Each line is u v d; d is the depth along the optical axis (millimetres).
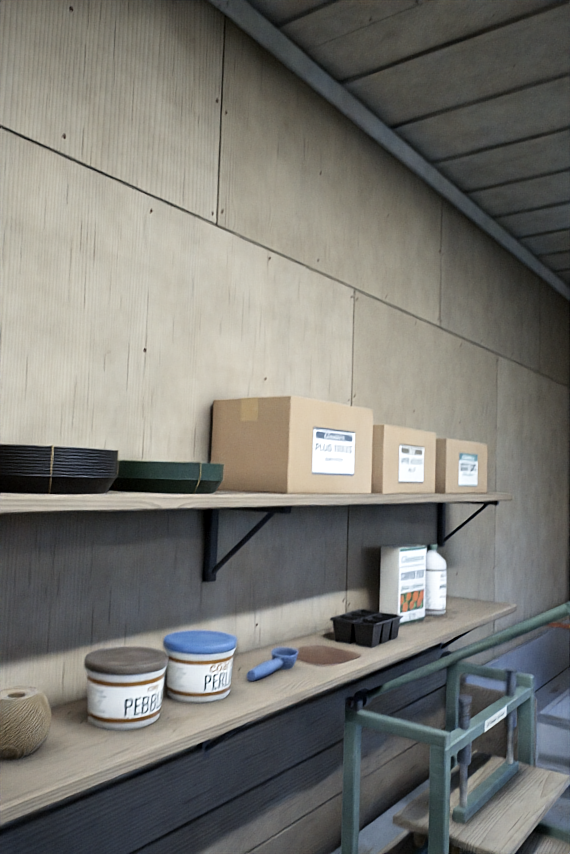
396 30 1767
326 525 1937
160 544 1435
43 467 974
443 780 1573
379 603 2175
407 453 1809
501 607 2340
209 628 1551
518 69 1916
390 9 1689
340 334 2008
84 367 1288
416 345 2407
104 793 1286
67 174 1263
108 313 1334
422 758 2357
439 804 1574
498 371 3059
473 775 1948
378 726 1678
